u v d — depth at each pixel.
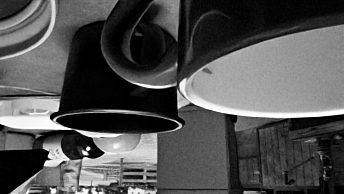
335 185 3.375
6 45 0.188
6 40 0.187
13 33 0.183
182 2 0.077
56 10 0.134
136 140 0.473
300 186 3.771
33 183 1.489
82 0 0.172
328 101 0.109
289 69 0.117
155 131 0.236
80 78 0.180
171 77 0.096
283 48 0.121
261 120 4.441
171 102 0.193
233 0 0.055
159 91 0.185
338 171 3.383
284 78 0.116
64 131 0.672
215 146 3.206
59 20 0.195
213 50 0.056
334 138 2.793
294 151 4.019
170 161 3.356
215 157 3.162
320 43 0.117
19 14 0.172
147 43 0.159
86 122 0.231
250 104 0.109
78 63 0.187
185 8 0.072
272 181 4.292
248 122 4.590
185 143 3.361
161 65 0.094
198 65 0.061
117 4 0.117
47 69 0.285
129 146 0.465
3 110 0.366
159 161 3.411
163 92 0.188
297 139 3.119
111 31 0.113
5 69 0.283
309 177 3.677
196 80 0.089
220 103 0.101
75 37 0.205
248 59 0.117
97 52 0.184
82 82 0.178
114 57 0.106
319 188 3.406
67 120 0.214
